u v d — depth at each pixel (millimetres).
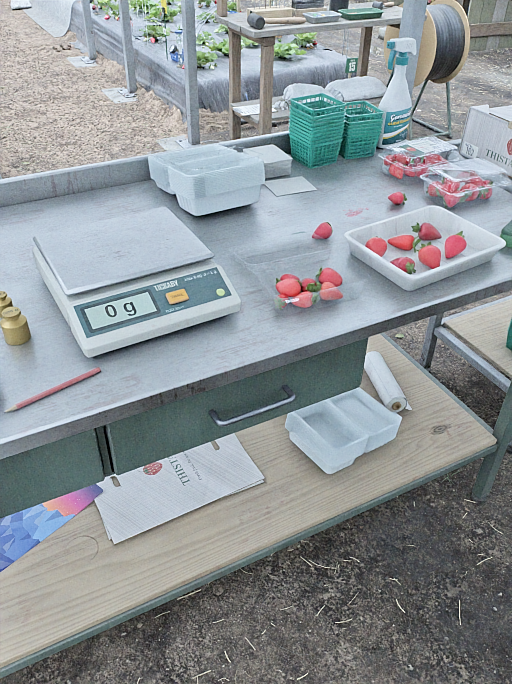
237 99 3766
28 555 1357
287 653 1468
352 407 1656
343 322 1054
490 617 1549
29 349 981
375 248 1193
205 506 1468
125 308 988
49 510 1450
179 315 1005
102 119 4382
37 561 1346
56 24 6661
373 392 1794
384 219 1359
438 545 1710
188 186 1275
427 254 1173
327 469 1523
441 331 2124
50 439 865
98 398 895
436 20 3754
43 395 890
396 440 1647
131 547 1378
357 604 1568
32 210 1362
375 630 1516
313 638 1498
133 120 4371
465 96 4994
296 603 1568
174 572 1332
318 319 1059
